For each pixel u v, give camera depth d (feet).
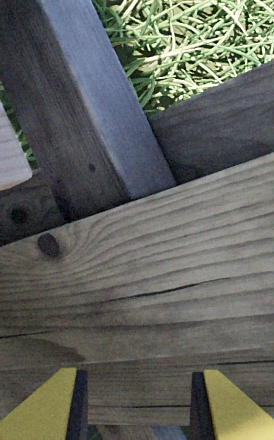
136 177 1.873
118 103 1.922
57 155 2.005
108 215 1.619
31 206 2.409
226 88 1.769
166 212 1.496
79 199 1.985
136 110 1.941
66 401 0.479
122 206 1.590
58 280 1.803
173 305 1.546
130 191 1.855
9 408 2.588
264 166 1.308
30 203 2.409
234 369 1.773
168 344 1.586
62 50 1.902
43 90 1.983
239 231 1.379
